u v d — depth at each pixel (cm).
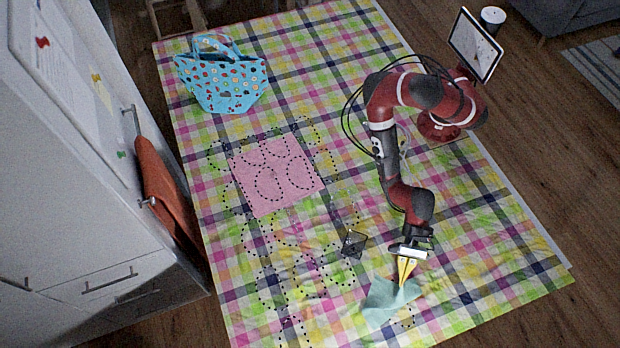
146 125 164.3
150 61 305.0
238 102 180.6
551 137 273.7
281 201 160.4
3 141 75.7
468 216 158.4
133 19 329.8
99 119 108.3
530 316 211.7
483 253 150.5
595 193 251.4
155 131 175.9
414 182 166.1
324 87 192.9
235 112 182.8
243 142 175.2
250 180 165.2
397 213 158.6
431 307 139.9
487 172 169.3
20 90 70.2
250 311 138.2
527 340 205.5
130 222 117.5
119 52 309.5
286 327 135.6
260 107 185.7
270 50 205.6
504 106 287.5
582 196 250.1
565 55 315.3
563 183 254.8
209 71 168.7
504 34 327.9
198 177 165.6
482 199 162.5
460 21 140.1
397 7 343.7
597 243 233.9
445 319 137.9
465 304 140.6
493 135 273.8
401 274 136.9
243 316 137.3
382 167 133.7
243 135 177.2
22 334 157.5
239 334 134.2
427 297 141.7
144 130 166.3
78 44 112.2
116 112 130.7
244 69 167.9
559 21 288.5
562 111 286.0
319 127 180.2
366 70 199.3
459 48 145.3
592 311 213.6
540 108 287.1
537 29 308.1
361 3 226.7
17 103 70.0
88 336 189.6
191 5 252.5
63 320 161.3
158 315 208.8
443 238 153.4
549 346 204.2
